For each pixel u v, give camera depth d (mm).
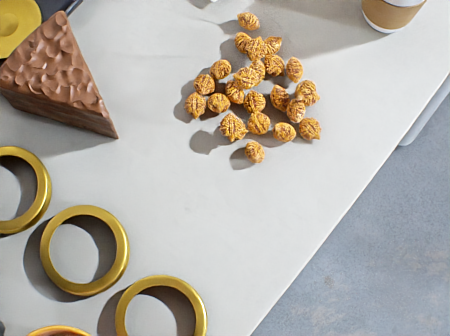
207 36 673
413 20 676
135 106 657
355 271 1495
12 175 642
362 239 1511
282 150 645
